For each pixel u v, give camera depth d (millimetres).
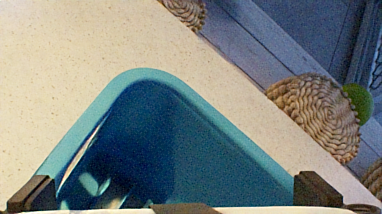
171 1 639
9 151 382
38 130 402
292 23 2196
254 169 403
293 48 856
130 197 429
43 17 440
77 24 458
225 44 764
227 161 406
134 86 362
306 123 666
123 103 377
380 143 908
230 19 791
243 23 805
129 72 356
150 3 518
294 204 200
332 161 593
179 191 442
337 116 705
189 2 660
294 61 845
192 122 392
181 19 639
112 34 477
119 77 350
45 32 436
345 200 583
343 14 2475
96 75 451
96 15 474
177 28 527
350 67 2297
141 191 434
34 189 172
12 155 383
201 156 410
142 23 502
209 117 385
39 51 426
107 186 421
